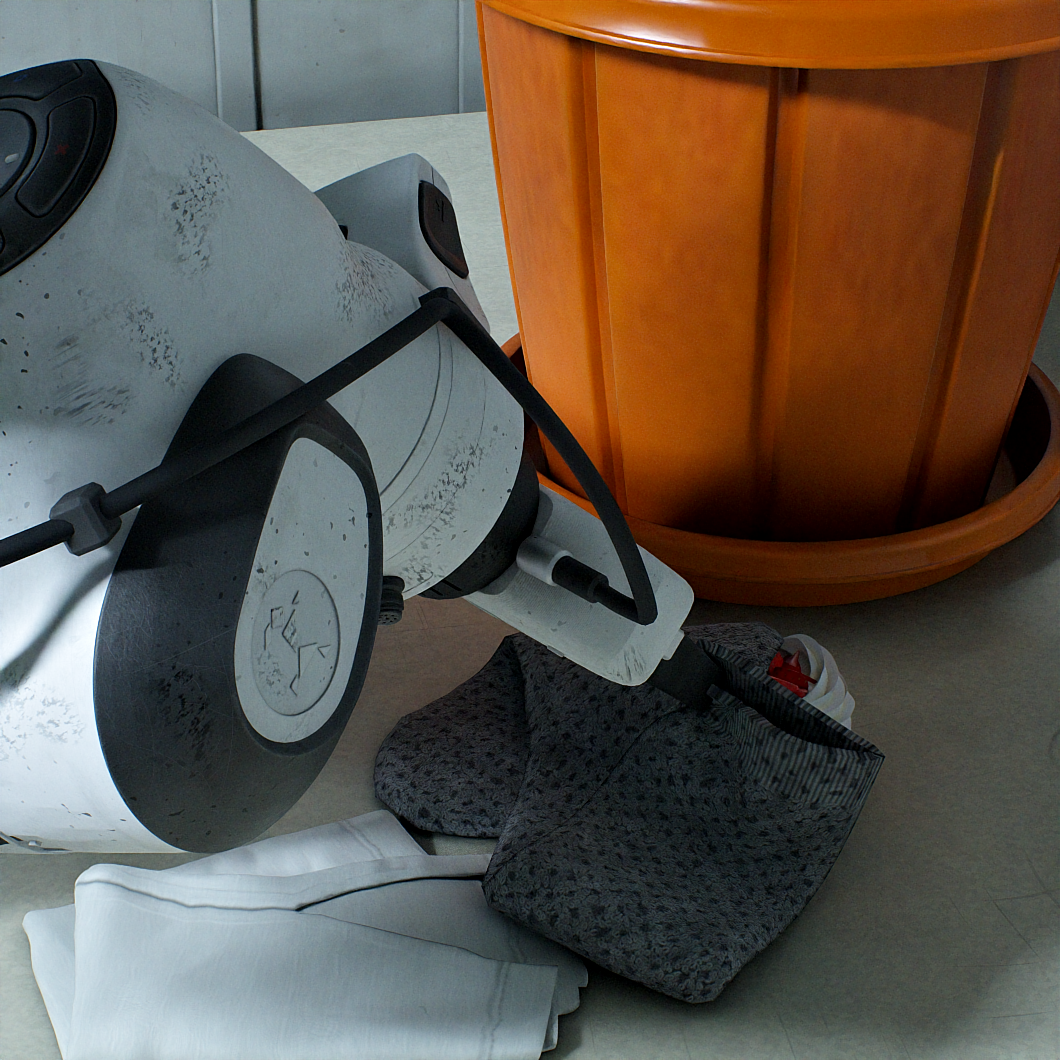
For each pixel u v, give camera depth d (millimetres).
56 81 554
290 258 578
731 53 855
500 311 1251
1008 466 1108
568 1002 791
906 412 971
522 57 935
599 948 798
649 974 794
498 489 659
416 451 628
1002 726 937
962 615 1005
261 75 1488
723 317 939
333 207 703
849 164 894
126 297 539
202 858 848
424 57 1509
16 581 536
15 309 531
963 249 938
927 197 909
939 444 993
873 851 870
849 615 1004
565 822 840
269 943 792
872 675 966
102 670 526
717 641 881
